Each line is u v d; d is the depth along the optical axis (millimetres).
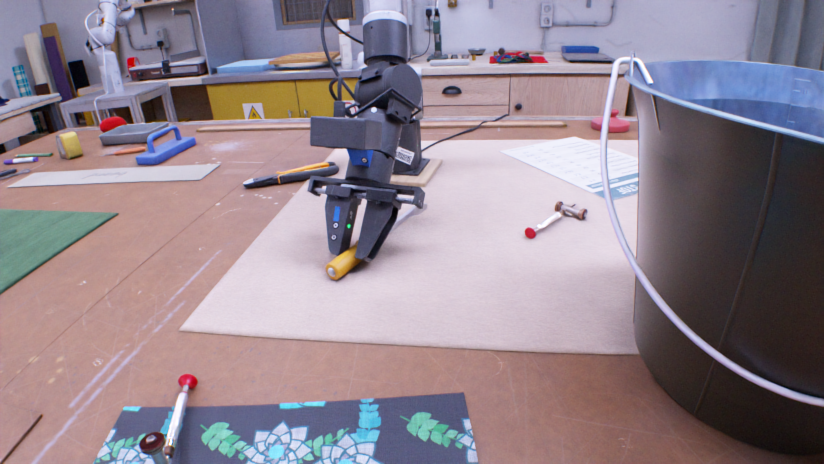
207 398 360
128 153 1063
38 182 904
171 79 2424
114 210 736
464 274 508
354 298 477
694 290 277
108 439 317
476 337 412
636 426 314
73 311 474
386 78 523
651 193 304
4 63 2679
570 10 2485
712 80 393
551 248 551
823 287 202
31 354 408
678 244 281
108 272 550
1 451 296
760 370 252
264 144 1052
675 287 295
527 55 2237
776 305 227
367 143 451
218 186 811
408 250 564
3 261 581
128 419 336
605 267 506
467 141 988
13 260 583
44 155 1107
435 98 2249
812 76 366
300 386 370
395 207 530
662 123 263
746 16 2315
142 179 868
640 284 358
